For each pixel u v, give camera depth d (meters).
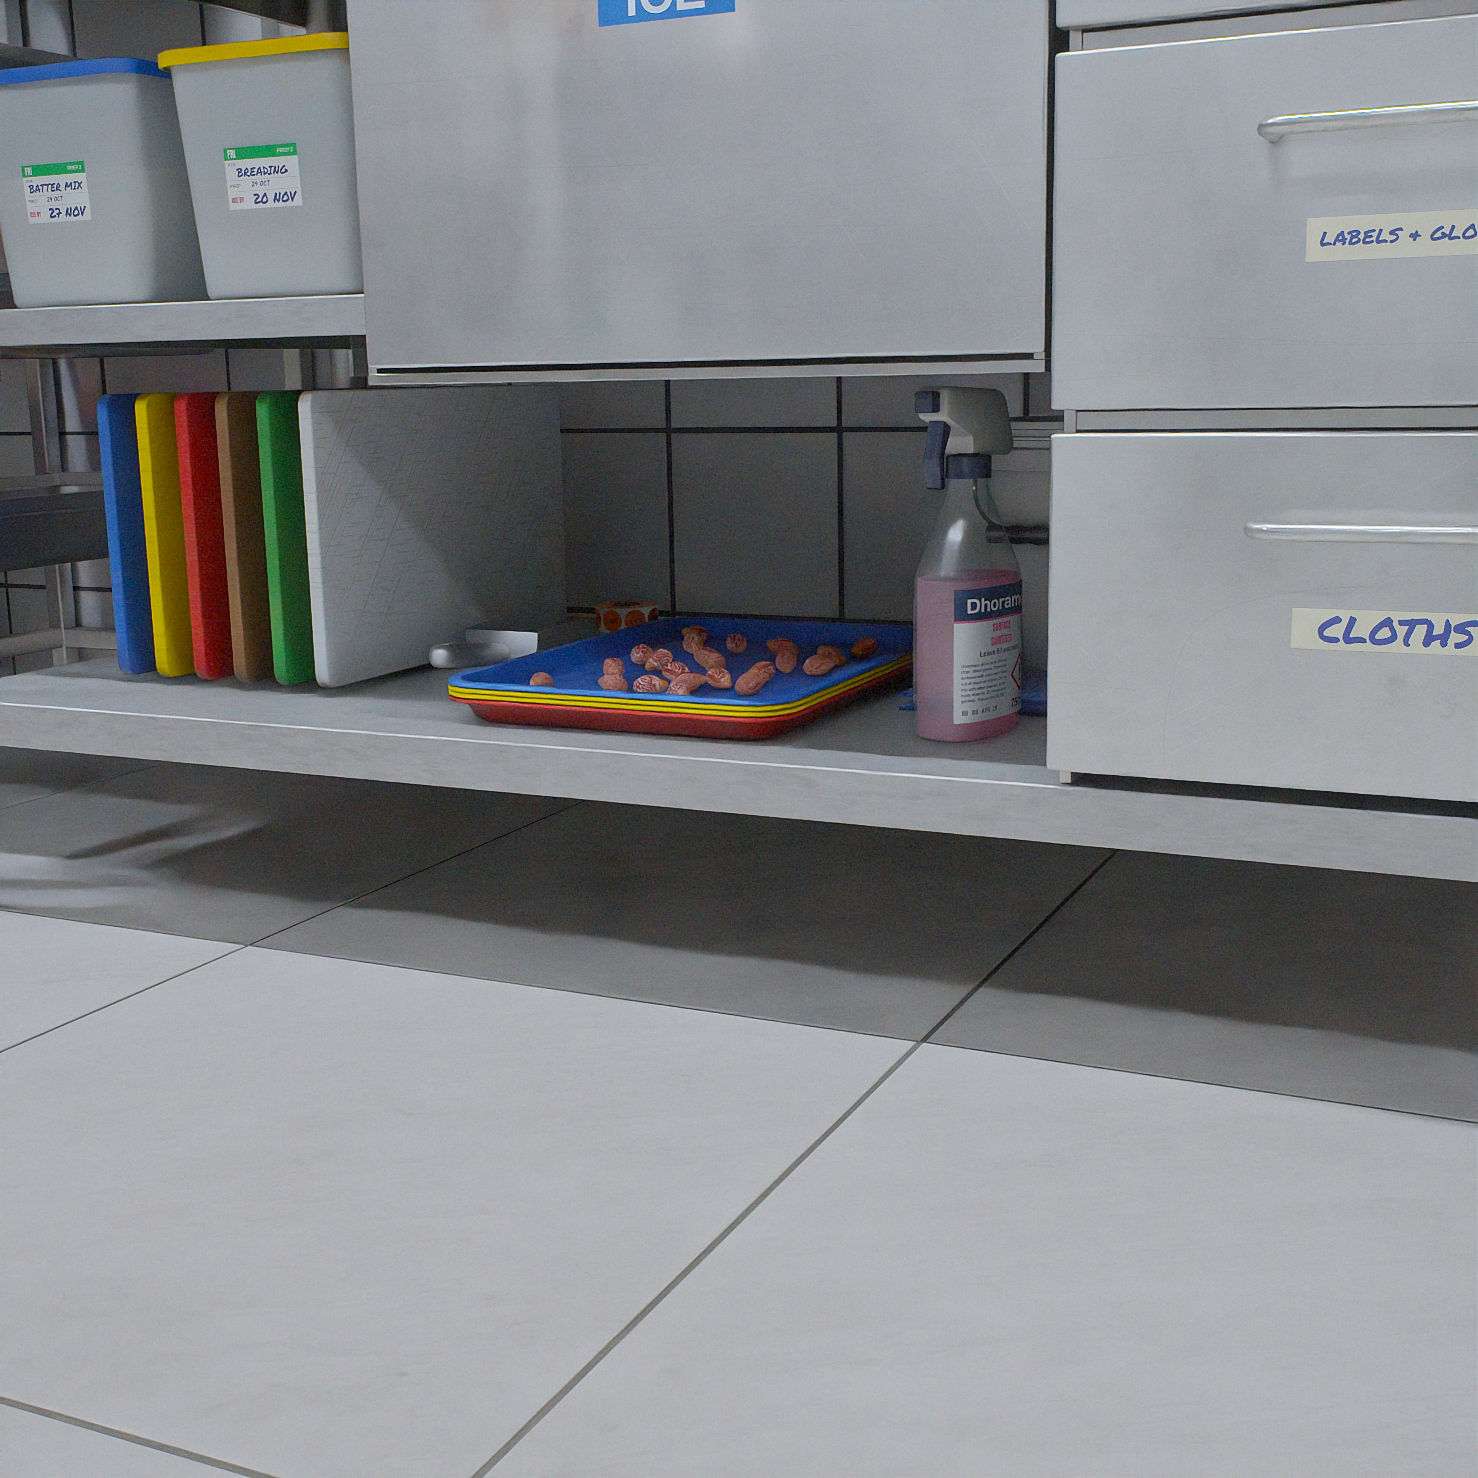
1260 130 1.016
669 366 1.772
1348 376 1.050
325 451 1.532
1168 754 1.134
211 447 1.598
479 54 1.252
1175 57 1.060
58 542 1.938
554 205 1.248
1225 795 1.145
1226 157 1.057
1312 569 1.077
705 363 1.841
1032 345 1.125
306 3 2.020
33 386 2.340
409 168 1.292
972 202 1.125
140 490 1.645
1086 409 1.120
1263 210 1.054
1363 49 1.017
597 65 1.216
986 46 1.105
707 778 1.288
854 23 1.137
